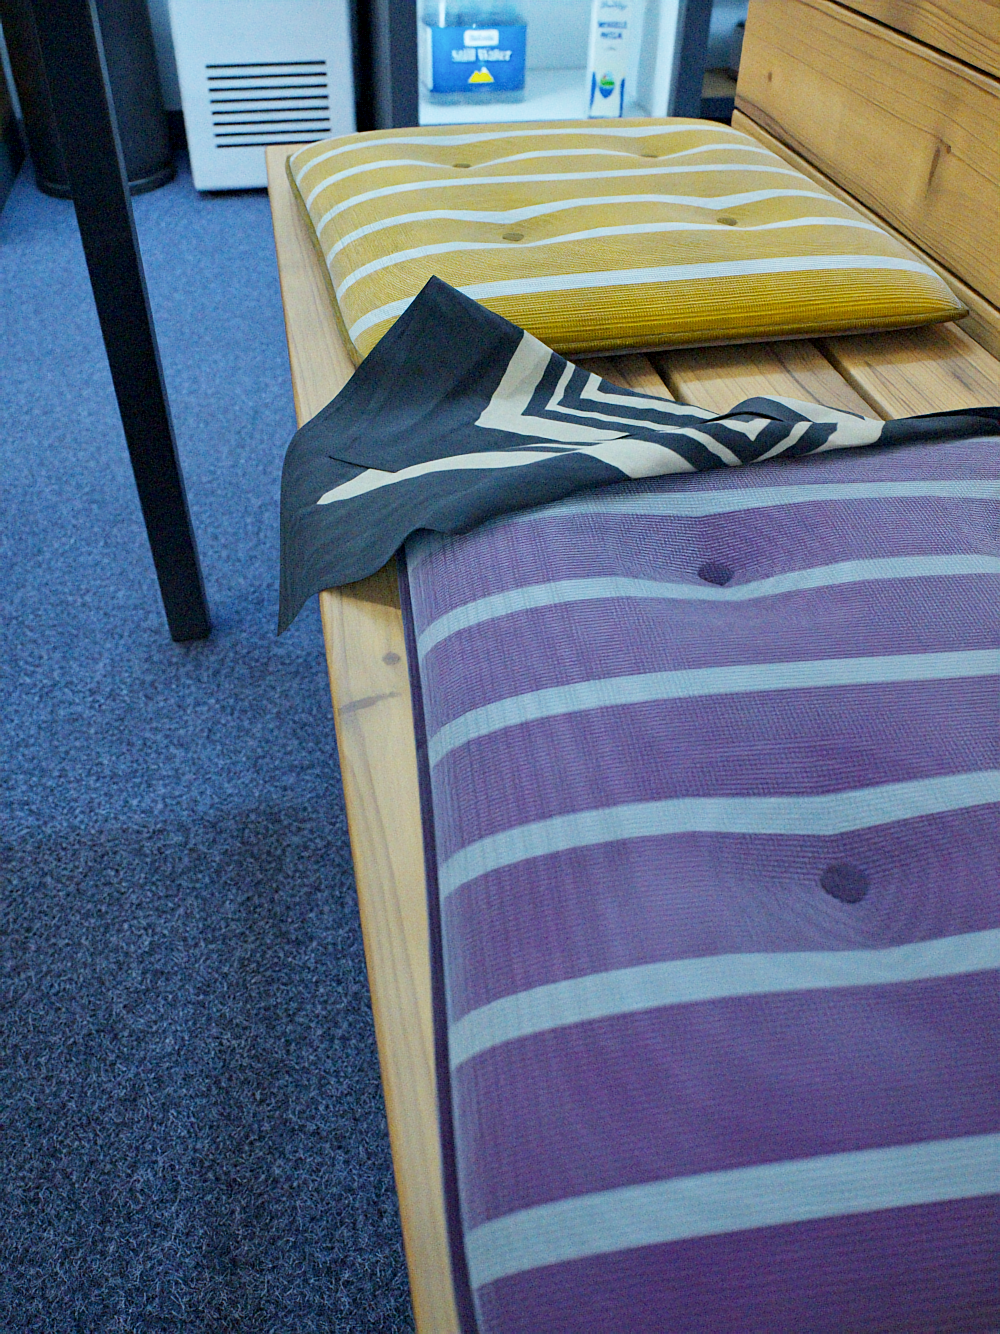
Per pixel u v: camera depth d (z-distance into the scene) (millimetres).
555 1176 241
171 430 975
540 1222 236
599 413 574
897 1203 233
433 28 1981
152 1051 781
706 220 671
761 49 907
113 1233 685
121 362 910
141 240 1942
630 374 614
